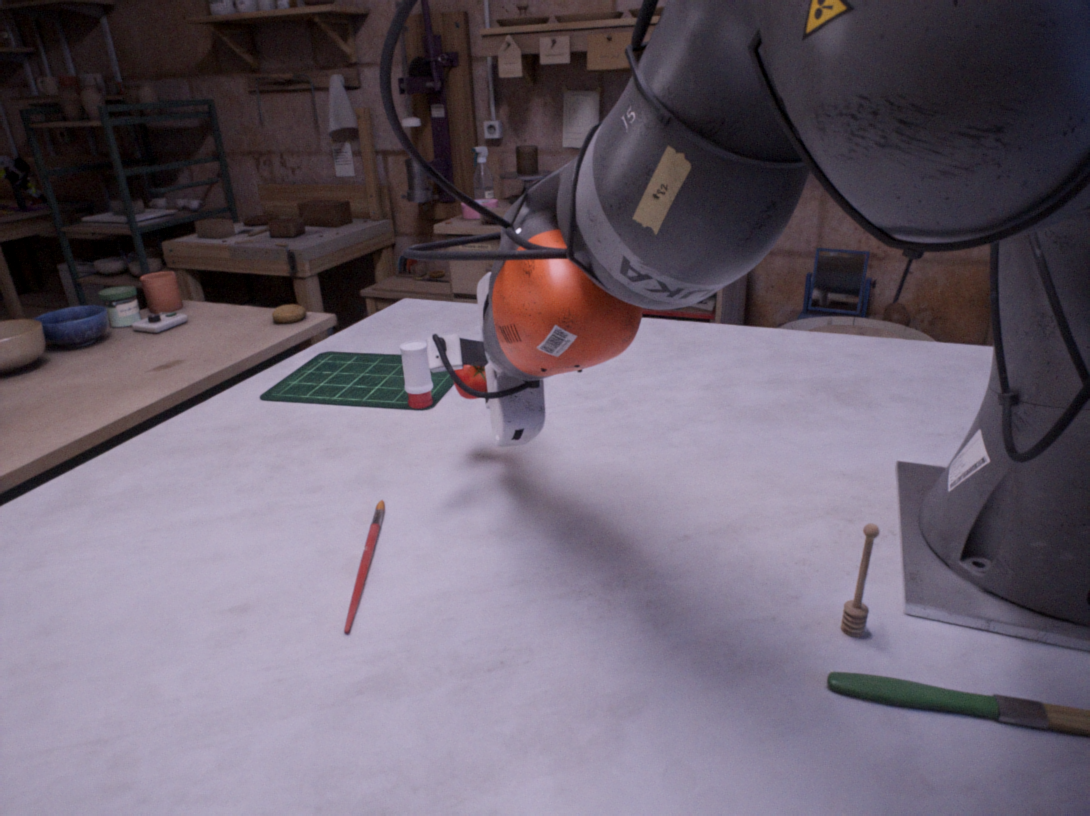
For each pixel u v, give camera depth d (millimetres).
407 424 1052
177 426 1078
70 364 1414
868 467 888
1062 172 258
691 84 376
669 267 439
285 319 1583
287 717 573
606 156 429
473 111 2978
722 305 2283
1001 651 605
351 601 687
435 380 1193
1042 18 231
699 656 615
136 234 3101
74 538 817
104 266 3330
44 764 541
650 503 835
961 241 296
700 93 376
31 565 773
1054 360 596
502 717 565
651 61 392
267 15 2893
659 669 603
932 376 1133
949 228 288
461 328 1445
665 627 648
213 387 1369
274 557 769
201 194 3727
